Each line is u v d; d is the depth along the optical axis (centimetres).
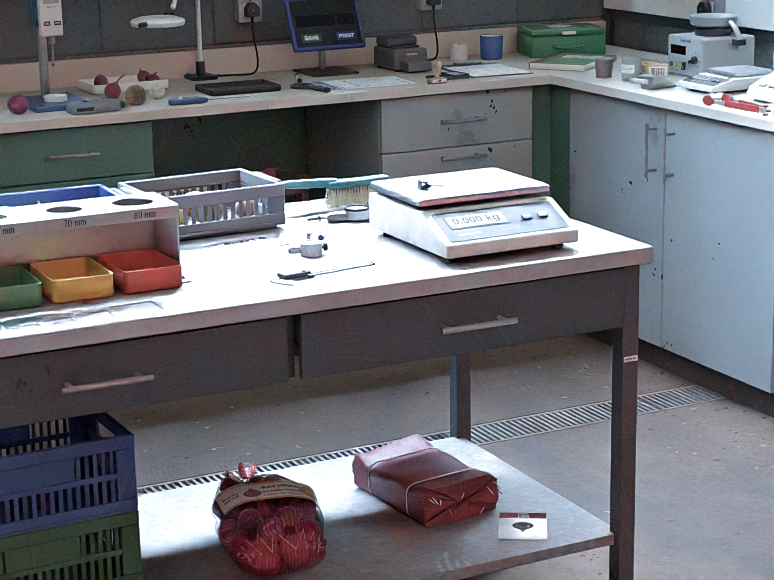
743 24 585.9
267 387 552.7
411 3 627.1
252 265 347.7
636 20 645.3
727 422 511.9
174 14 563.2
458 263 346.1
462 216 350.8
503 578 407.5
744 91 538.5
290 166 616.5
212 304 319.1
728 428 506.7
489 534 375.4
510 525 379.4
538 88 588.3
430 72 595.3
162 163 594.9
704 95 531.9
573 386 547.8
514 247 348.9
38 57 571.2
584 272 353.6
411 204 357.8
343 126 588.3
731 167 506.3
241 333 321.6
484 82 572.8
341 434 507.9
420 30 631.6
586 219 580.3
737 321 513.2
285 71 604.9
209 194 369.3
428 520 379.5
